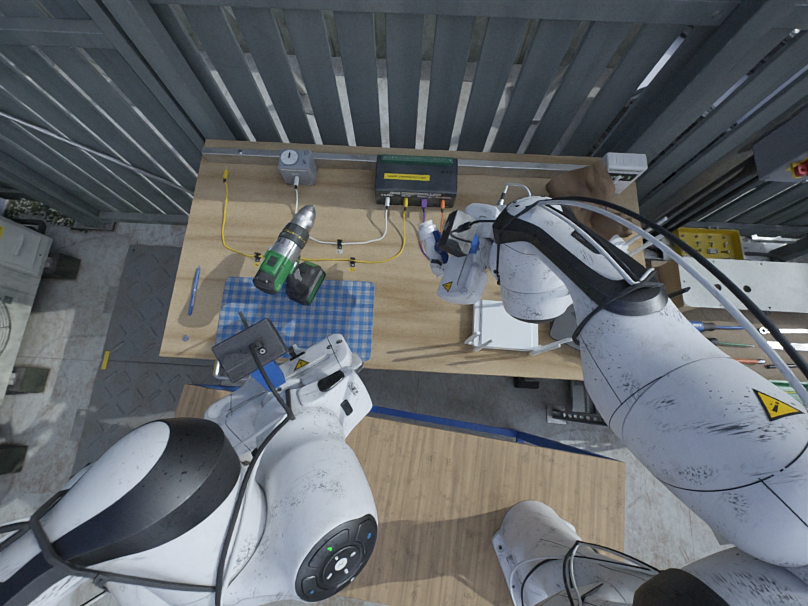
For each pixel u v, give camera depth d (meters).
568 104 1.026
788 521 0.198
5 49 0.914
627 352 0.297
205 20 0.847
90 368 1.683
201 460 0.242
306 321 0.915
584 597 0.455
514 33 0.836
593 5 0.741
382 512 0.803
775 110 1.006
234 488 0.265
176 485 0.226
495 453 0.832
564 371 0.885
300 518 0.262
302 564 0.245
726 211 1.524
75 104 1.086
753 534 0.210
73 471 1.569
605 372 0.310
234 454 0.279
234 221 0.985
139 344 1.702
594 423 1.272
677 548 1.498
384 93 2.054
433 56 0.904
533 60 0.899
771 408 0.225
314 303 0.926
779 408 0.225
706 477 0.229
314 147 1.041
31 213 1.877
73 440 1.604
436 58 0.909
